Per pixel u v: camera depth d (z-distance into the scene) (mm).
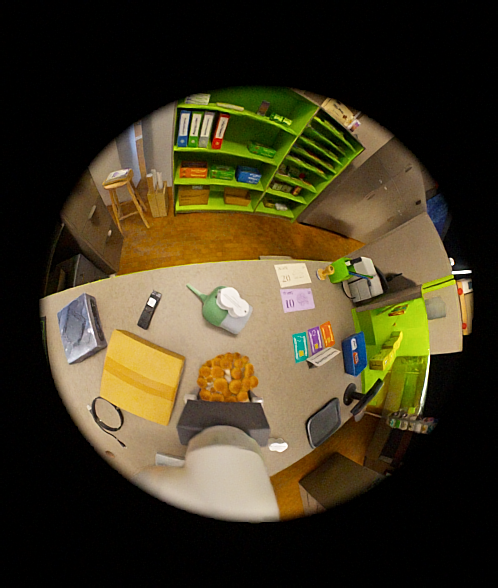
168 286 289
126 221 1027
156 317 265
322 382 394
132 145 591
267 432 123
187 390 255
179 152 773
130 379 172
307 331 409
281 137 766
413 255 530
